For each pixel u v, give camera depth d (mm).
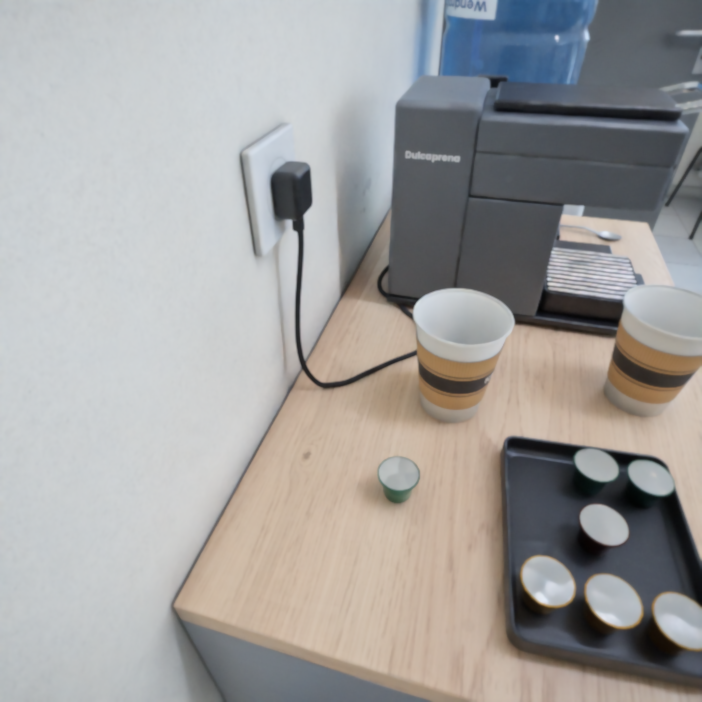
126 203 248
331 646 333
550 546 383
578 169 489
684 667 315
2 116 178
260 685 422
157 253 278
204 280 332
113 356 257
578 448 439
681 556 372
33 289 203
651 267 728
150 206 266
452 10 872
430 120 500
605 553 369
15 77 180
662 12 1755
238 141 345
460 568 374
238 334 395
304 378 547
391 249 604
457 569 374
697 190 3172
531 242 548
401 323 626
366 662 325
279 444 473
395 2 708
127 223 251
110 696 304
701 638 303
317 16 442
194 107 289
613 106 470
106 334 249
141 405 287
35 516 224
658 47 1819
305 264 521
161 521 329
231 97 326
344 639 336
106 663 294
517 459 450
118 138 235
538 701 306
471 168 519
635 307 489
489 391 526
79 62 206
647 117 467
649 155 464
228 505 421
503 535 386
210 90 302
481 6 817
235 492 431
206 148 308
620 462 439
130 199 250
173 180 281
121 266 252
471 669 321
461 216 553
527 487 426
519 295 592
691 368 441
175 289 301
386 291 687
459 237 569
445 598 357
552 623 338
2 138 179
